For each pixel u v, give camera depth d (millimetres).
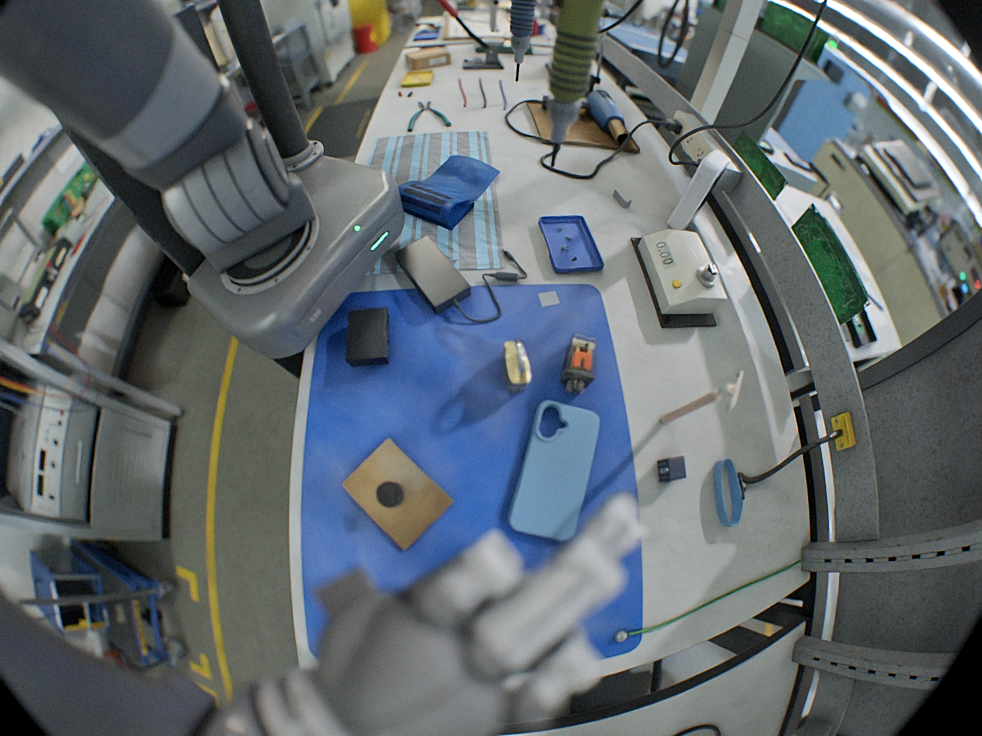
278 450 1205
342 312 437
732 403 237
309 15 1882
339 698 72
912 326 684
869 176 840
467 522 325
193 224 218
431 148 604
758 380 386
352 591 125
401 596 156
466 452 359
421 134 631
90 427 682
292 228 344
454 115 673
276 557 1009
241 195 231
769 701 142
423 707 65
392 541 315
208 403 1283
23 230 394
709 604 256
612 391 386
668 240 435
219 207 224
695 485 331
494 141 616
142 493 876
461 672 80
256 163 226
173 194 193
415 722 61
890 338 412
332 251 342
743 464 335
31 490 318
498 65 818
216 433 1222
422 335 421
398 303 442
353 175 399
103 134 81
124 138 97
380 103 724
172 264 1589
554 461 342
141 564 874
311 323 351
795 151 2177
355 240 358
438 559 307
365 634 99
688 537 303
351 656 90
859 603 137
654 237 449
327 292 353
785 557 265
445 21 1196
